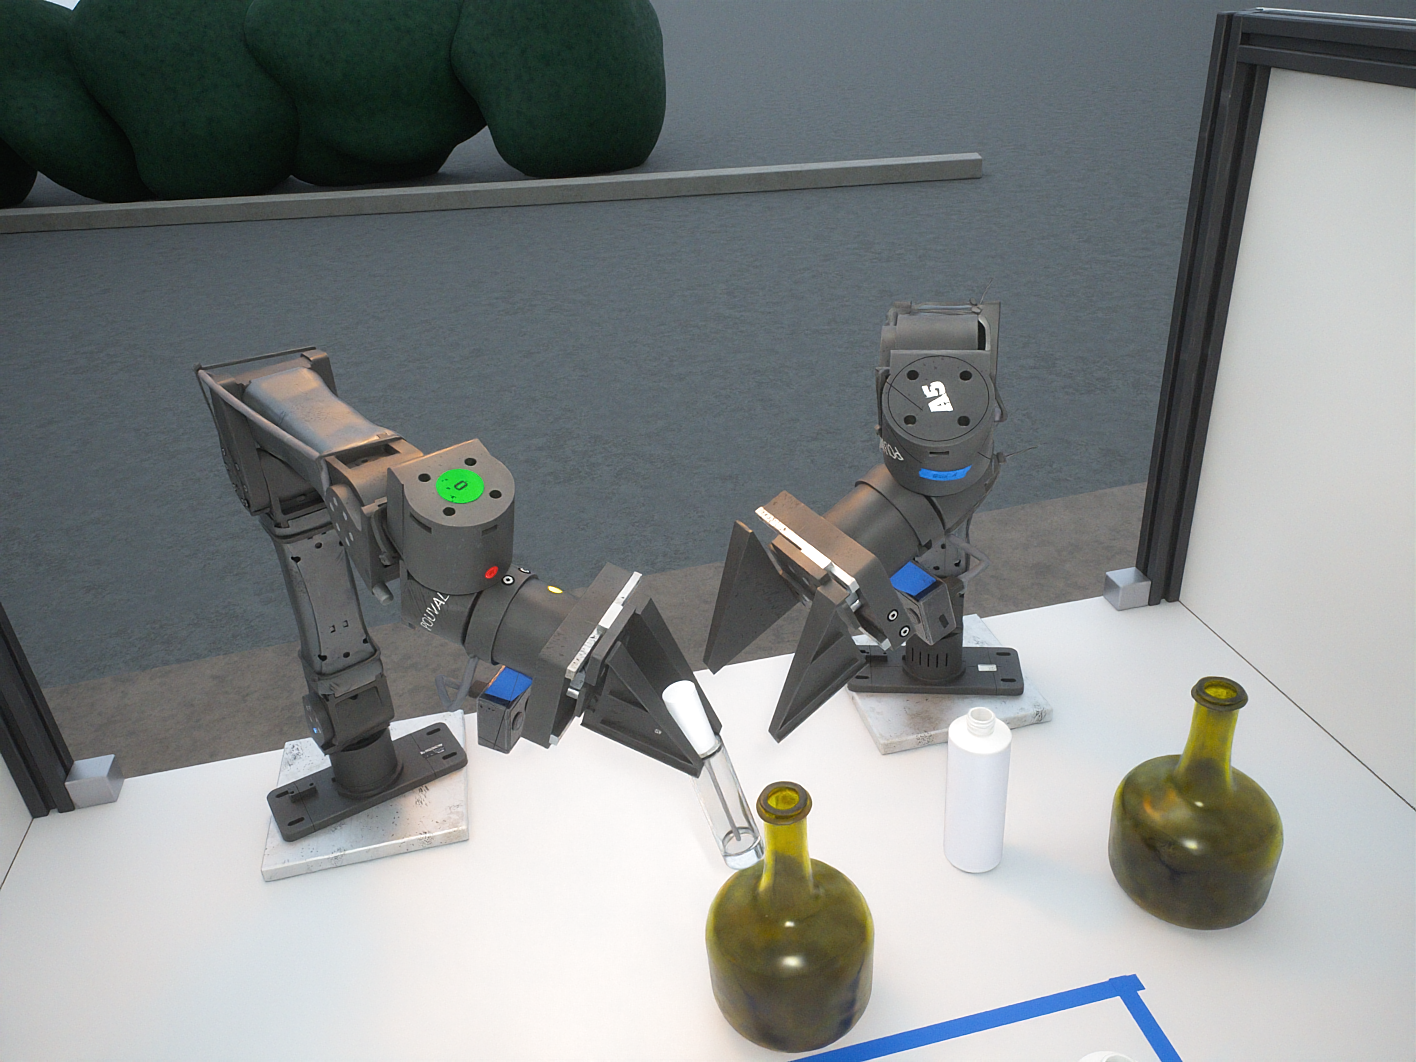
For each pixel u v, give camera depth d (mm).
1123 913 938
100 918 1012
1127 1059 650
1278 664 1175
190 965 957
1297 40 966
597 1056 853
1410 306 931
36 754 1101
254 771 1176
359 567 695
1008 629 1309
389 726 1199
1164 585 1331
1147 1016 852
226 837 1091
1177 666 1226
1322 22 925
